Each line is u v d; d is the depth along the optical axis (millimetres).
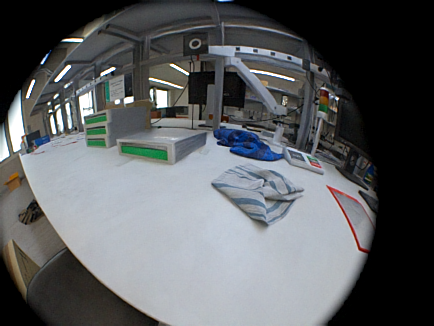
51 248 827
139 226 156
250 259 118
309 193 222
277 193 189
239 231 151
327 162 487
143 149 337
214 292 94
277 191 202
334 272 77
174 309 81
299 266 101
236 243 137
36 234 899
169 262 119
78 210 172
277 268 105
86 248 121
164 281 102
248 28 371
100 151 446
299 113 2006
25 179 2093
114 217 167
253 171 262
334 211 167
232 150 401
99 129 453
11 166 1647
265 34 365
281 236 139
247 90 2420
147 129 875
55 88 969
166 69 3834
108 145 466
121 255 121
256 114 2649
